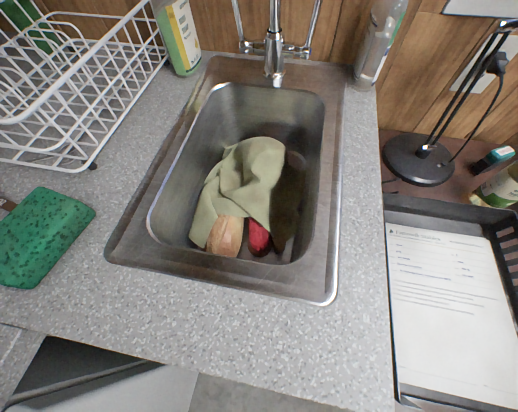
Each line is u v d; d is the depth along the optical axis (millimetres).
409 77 517
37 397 311
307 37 418
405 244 460
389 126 638
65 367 440
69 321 264
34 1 530
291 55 443
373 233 312
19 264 258
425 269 435
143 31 542
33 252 266
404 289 418
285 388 231
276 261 466
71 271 292
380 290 276
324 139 396
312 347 248
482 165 526
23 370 270
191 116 430
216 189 520
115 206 338
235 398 934
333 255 294
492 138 608
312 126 512
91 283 284
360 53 423
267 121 544
